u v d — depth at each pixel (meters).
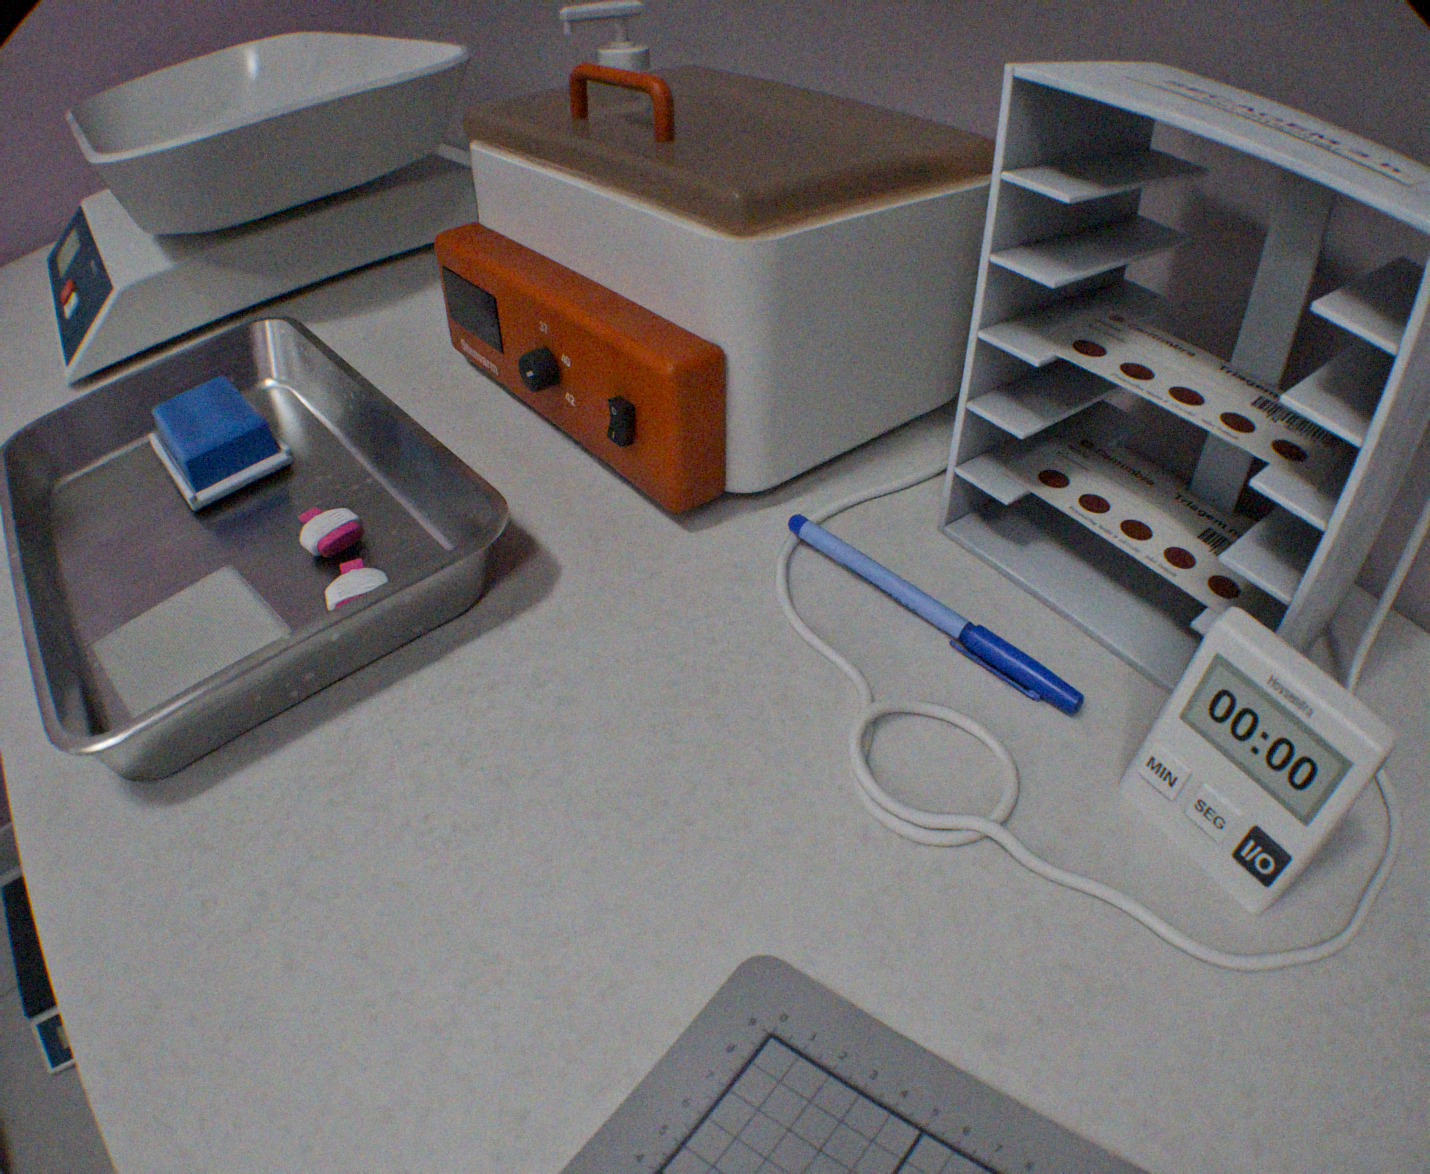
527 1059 0.240
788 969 0.258
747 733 0.327
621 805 0.305
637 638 0.362
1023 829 0.295
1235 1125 0.215
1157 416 0.453
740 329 0.358
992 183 0.302
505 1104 0.230
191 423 0.432
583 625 0.368
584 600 0.379
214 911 0.269
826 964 0.262
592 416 0.417
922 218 0.380
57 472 0.452
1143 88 0.262
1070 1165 0.211
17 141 0.749
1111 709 0.333
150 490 0.445
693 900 0.278
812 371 0.390
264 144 0.471
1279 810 0.253
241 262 0.575
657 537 0.408
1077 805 0.301
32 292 0.715
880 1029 0.244
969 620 0.369
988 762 0.316
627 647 0.359
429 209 0.649
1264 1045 0.232
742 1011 0.249
